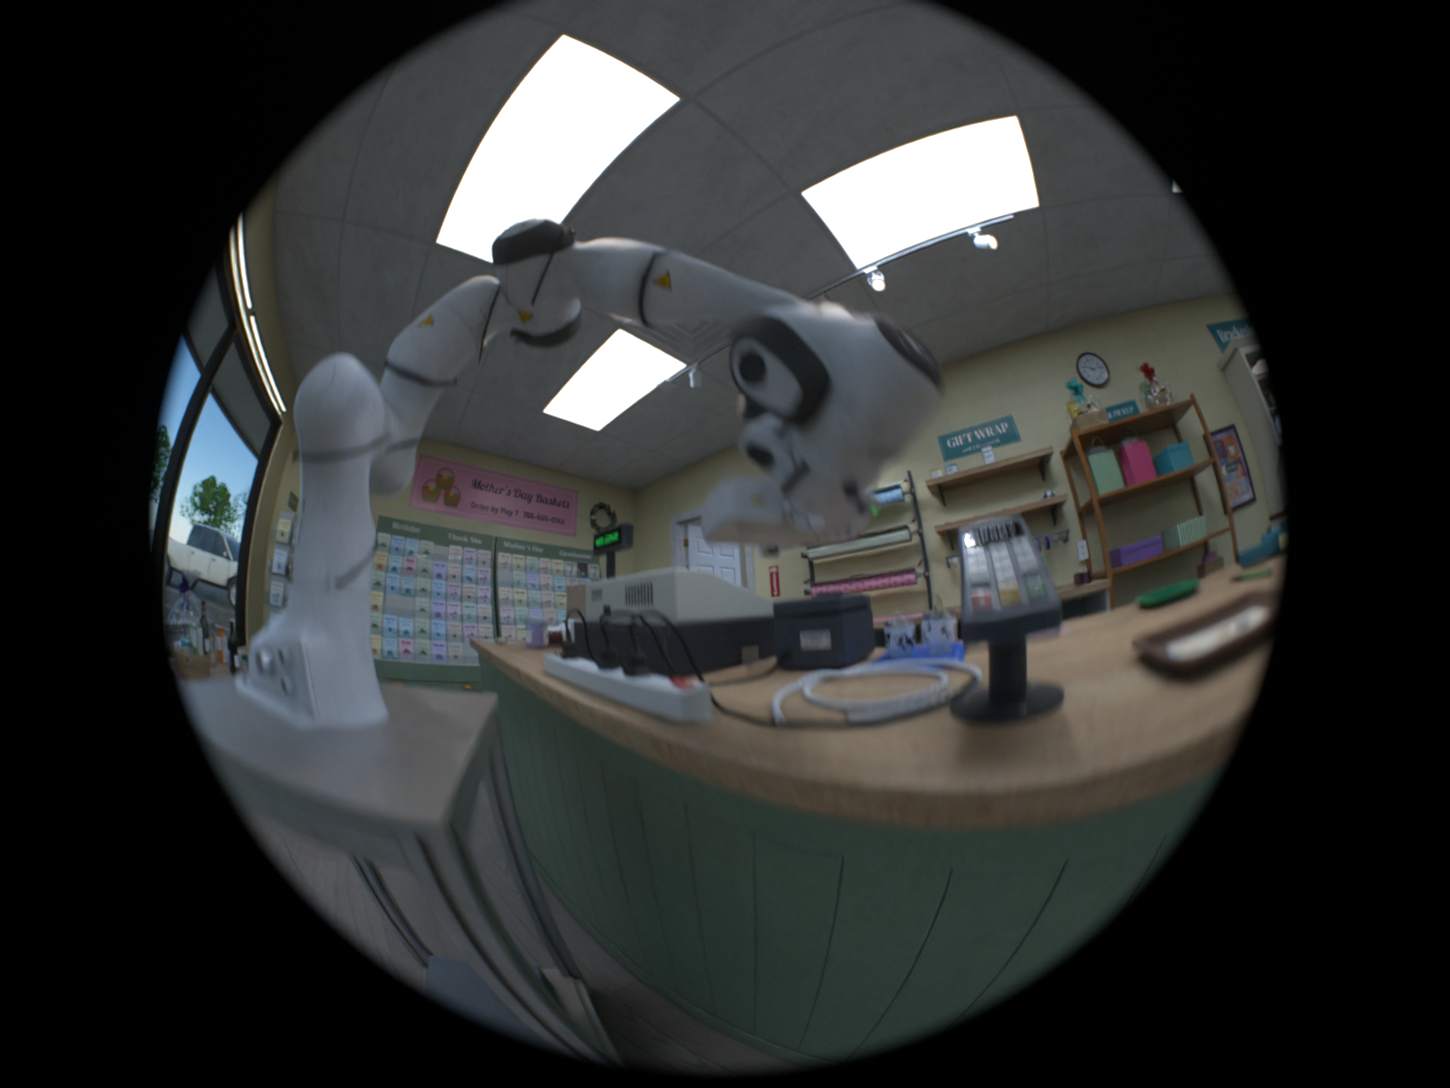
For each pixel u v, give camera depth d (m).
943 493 2.039
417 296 1.159
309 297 0.692
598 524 4.005
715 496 0.363
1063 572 1.385
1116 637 0.234
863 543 2.218
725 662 0.685
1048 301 1.231
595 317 1.700
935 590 1.975
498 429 2.710
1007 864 0.090
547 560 3.323
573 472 3.802
